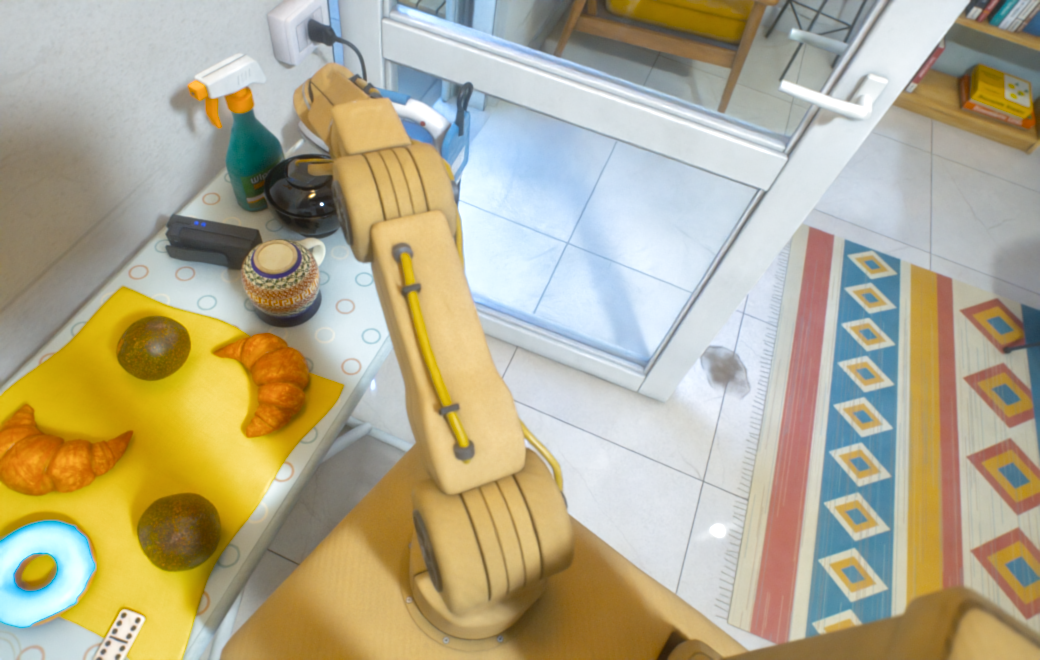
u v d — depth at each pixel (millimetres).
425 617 518
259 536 674
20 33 630
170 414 734
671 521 1619
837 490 1720
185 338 724
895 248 2283
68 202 764
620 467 1683
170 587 635
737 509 1659
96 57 721
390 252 406
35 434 666
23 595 589
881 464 1782
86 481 658
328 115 512
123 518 665
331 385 780
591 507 1613
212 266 855
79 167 759
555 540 391
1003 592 1619
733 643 548
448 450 381
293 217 826
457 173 985
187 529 595
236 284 844
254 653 494
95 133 761
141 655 600
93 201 799
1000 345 2085
